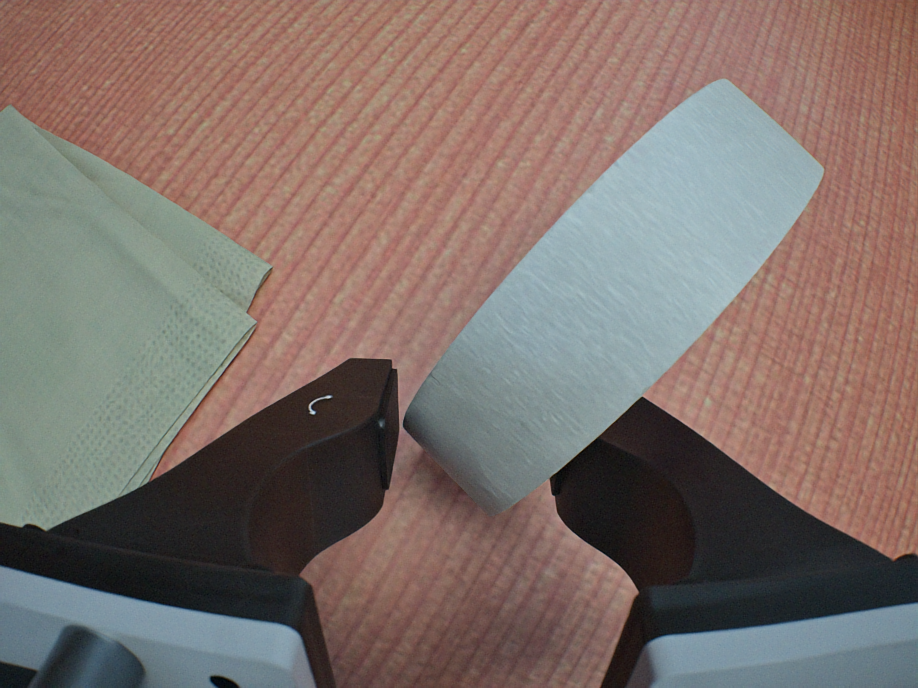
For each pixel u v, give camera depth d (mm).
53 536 53
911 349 180
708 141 80
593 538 99
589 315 79
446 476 162
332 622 150
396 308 175
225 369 167
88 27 202
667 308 76
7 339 161
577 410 82
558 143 193
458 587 154
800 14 223
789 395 173
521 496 94
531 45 204
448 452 103
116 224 171
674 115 81
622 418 97
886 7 231
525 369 84
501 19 207
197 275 169
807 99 207
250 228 180
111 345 163
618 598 155
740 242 76
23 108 191
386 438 103
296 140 189
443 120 193
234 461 83
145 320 165
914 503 165
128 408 158
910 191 199
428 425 102
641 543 90
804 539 68
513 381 85
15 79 195
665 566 82
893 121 209
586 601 155
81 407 157
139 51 199
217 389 166
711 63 208
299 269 177
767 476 166
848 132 205
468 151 190
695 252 76
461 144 191
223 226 179
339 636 149
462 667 148
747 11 219
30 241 171
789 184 80
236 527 71
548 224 184
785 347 177
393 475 162
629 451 88
